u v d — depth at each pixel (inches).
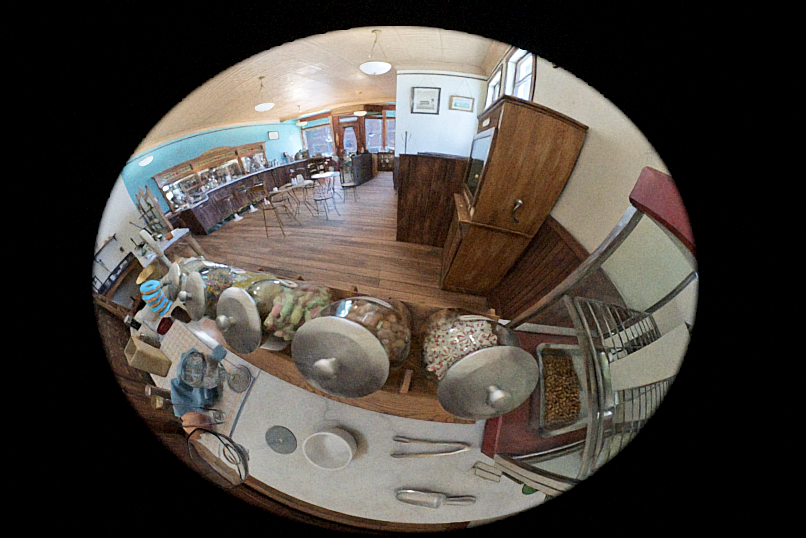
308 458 5.61
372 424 9.82
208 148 98.43
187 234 39.50
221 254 81.04
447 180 55.85
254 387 10.75
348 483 5.46
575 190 20.56
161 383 6.79
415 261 76.06
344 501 3.78
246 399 9.78
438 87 65.07
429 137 110.23
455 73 49.78
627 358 2.94
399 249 82.49
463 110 80.44
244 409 8.91
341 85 85.61
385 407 10.62
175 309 12.74
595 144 10.87
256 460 5.31
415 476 6.25
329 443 8.09
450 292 63.29
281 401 10.34
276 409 9.70
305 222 105.92
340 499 3.92
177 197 91.71
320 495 3.95
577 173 18.65
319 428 9.12
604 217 14.84
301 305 11.51
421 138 112.49
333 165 143.22
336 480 5.56
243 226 109.06
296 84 62.01
